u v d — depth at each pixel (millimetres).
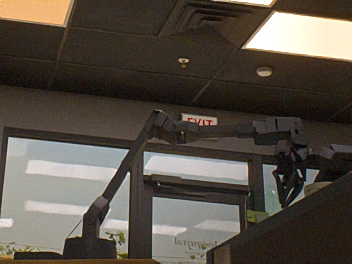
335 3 4514
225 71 5524
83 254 1678
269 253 1588
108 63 5539
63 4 4731
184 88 5869
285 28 4820
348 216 1271
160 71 5605
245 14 4698
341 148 1948
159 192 5929
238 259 1767
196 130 1812
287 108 6106
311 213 1412
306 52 5116
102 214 1763
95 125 6023
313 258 1382
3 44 5360
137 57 5407
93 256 1673
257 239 1664
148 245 5727
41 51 5425
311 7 4578
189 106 6206
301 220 1452
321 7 4570
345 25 4728
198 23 4855
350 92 5718
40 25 5045
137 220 5738
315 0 4498
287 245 1503
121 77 5757
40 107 6028
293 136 1768
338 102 5914
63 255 1724
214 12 4707
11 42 5321
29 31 5140
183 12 4734
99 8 4775
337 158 1697
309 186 1504
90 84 5927
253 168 6060
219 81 5692
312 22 4722
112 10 4787
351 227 1257
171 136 1825
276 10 4609
